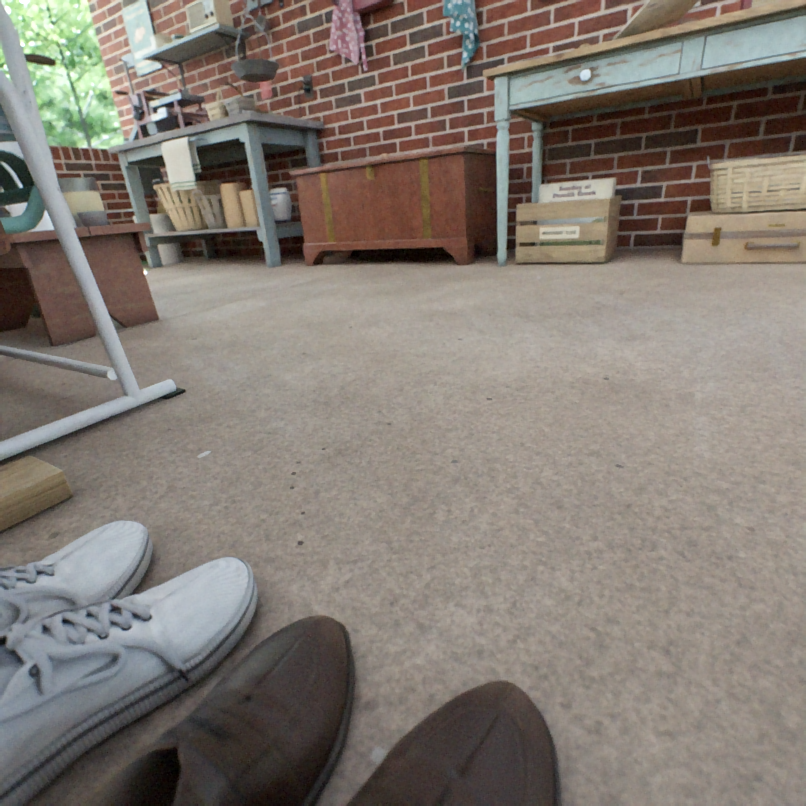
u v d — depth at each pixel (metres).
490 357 0.901
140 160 3.178
